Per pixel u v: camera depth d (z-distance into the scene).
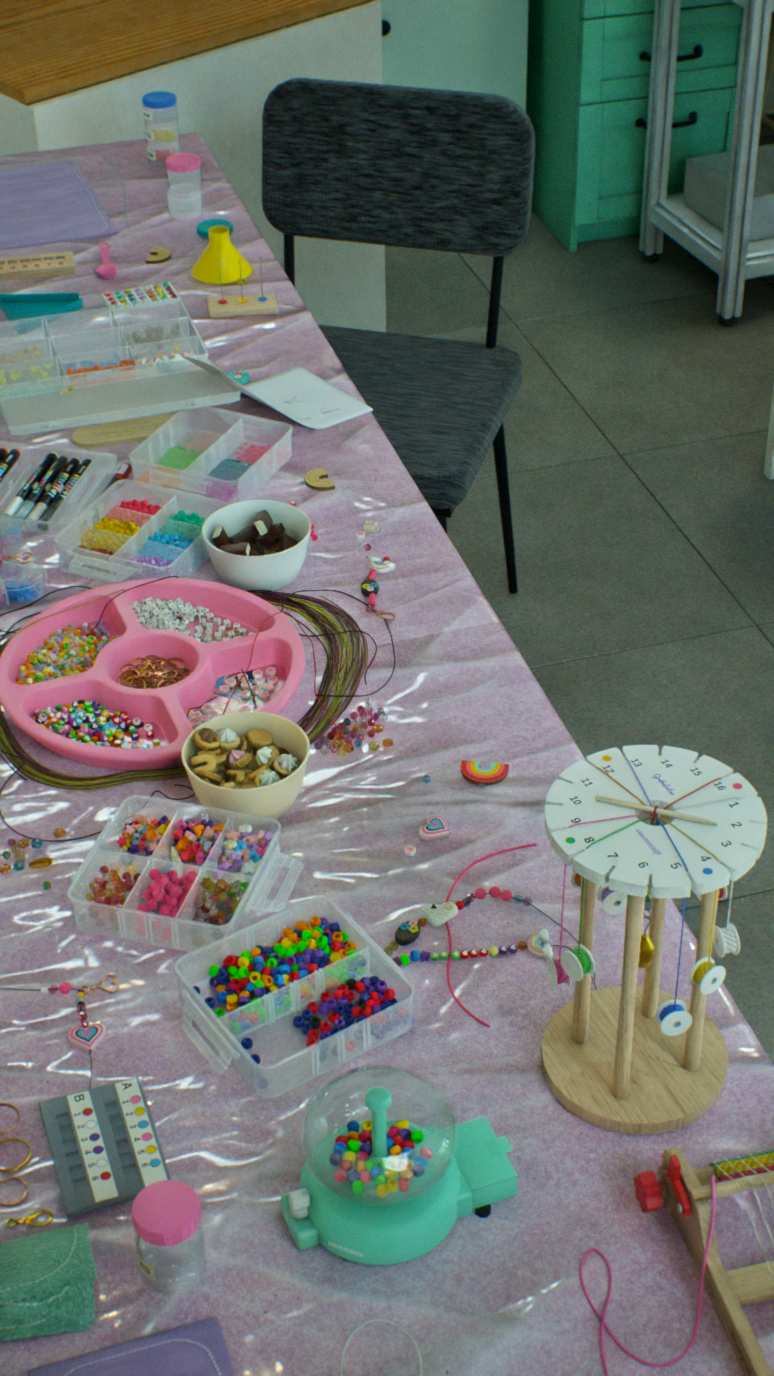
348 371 3.029
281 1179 1.395
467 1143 1.386
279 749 1.731
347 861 1.670
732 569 3.408
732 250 4.060
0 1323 1.295
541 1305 1.307
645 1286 1.319
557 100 4.389
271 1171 1.401
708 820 1.320
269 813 1.696
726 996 1.536
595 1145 1.417
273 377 2.388
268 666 1.896
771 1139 1.419
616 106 4.297
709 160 4.264
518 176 2.952
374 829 1.703
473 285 4.353
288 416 2.239
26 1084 1.471
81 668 1.876
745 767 2.965
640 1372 1.265
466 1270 1.331
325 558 2.057
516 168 2.948
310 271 3.709
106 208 2.817
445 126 2.950
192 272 2.630
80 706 1.826
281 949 1.548
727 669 3.169
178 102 3.320
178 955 1.580
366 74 3.591
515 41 4.376
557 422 3.842
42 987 1.546
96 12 3.443
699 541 3.483
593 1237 1.352
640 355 4.069
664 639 3.240
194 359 2.255
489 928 1.601
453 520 3.551
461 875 1.651
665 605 3.321
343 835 1.697
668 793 1.349
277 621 1.910
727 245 4.078
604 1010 1.506
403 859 1.671
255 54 3.391
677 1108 1.426
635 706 3.092
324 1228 1.326
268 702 1.849
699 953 1.385
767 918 2.697
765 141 5.030
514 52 4.390
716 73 4.322
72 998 1.543
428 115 2.950
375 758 1.783
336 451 2.240
